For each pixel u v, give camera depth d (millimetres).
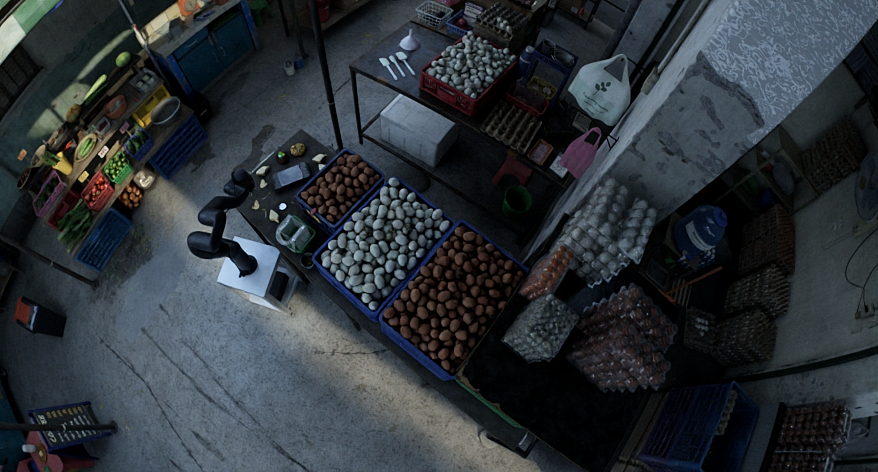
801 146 1805
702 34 699
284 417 2318
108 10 2154
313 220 1905
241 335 2476
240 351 2439
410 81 2134
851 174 1248
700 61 687
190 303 2522
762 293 1896
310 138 2102
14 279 2422
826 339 1229
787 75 486
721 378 2204
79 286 2483
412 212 1717
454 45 2085
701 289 2449
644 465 2012
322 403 2367
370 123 2918
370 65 2172
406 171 2914
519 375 1399
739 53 569
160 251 2636
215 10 2587
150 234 2681
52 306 2392
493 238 2804
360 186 1821
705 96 759
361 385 2422
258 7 3376
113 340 2369
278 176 1969
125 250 2622
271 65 3337
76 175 2122
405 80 2135
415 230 1711
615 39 2613
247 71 3308
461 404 1676
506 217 2868
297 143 2049
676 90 822
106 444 2082
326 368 2444
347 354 2482
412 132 2708
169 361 2368
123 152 2484
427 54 2232
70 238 2105
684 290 2434
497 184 2960
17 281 2420
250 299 2424
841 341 1076
